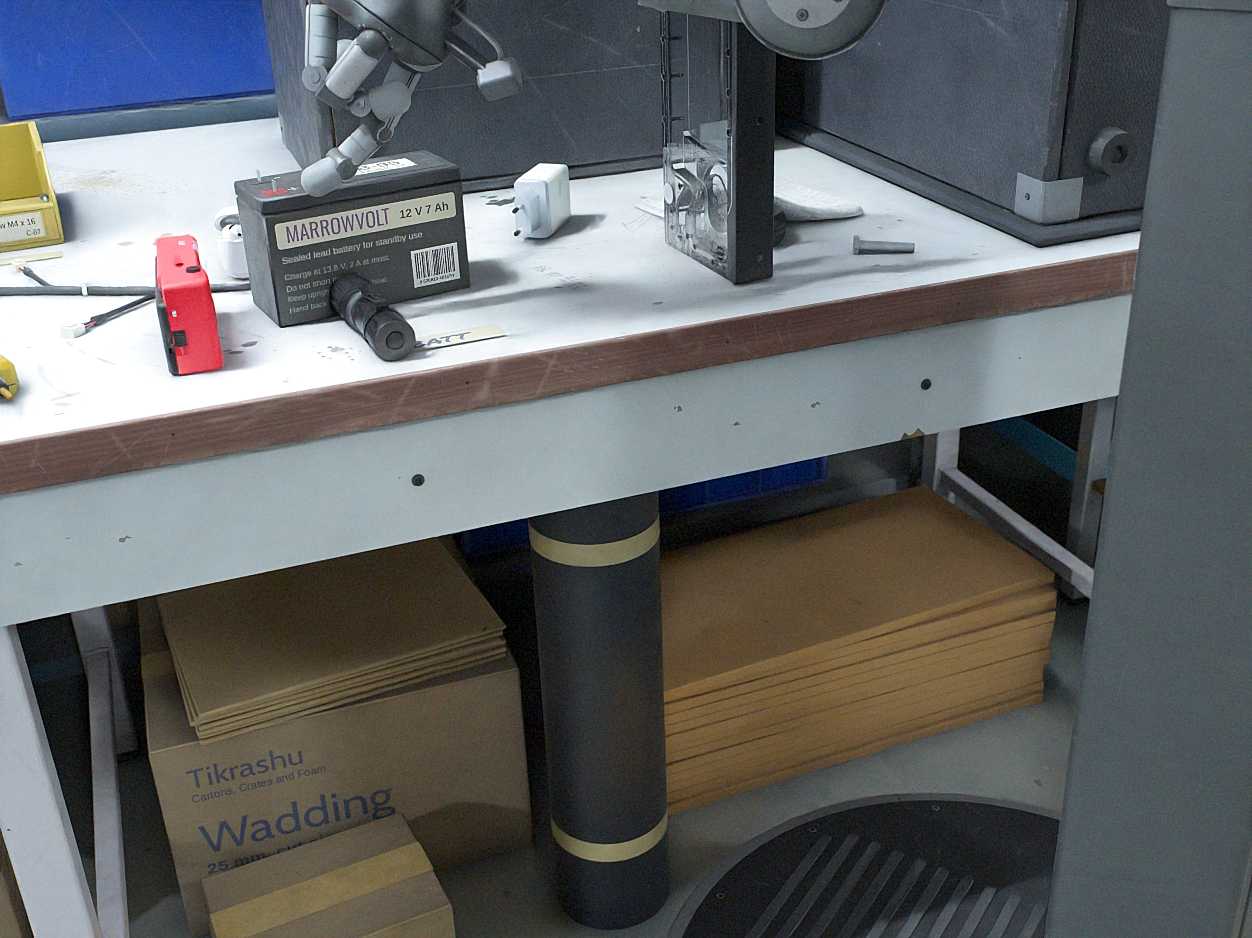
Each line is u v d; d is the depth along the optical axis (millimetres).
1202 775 778
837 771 1753
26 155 1299
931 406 1077
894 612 1725
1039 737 1800
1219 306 671
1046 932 887
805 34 784
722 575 1819
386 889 1399
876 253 1089
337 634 1531
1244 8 612
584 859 1486
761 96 971
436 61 888
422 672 1504
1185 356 689
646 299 1012
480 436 948
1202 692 757
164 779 1440
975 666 1789
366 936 1344
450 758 1556
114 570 894
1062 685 1899
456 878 1606
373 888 1401
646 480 1011
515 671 1534
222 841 1497
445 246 1025
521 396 933
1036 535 1923
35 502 857
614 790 1438
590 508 1287
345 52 871
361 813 1543
